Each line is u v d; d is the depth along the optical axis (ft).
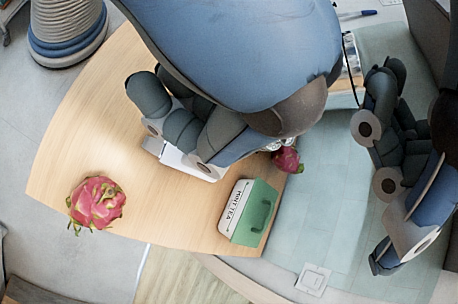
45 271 1.966
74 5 1.375
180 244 1.109
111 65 0.816
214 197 1.291
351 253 1.083
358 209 1.222
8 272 1.158
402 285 0.596
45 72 2.185
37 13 1.023
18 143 1.903
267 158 1.678
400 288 0.595
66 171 0.686
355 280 0.929
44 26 1.315
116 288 3.061
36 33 1.376
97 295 2.698
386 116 0.257
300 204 1.673
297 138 2.101
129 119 0.910
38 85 2.120
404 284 0.587
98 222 0.601
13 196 1.758
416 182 0.183
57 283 2.091
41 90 2.187
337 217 1.335
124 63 0.864
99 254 2.952
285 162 1.495
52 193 0.625
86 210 0.565
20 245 1.670
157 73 0.383
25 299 1.015
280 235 1.660
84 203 0.565
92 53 2.734
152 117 0.350
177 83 0.381
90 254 2.814
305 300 1.134
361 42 1.812
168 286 3.974
